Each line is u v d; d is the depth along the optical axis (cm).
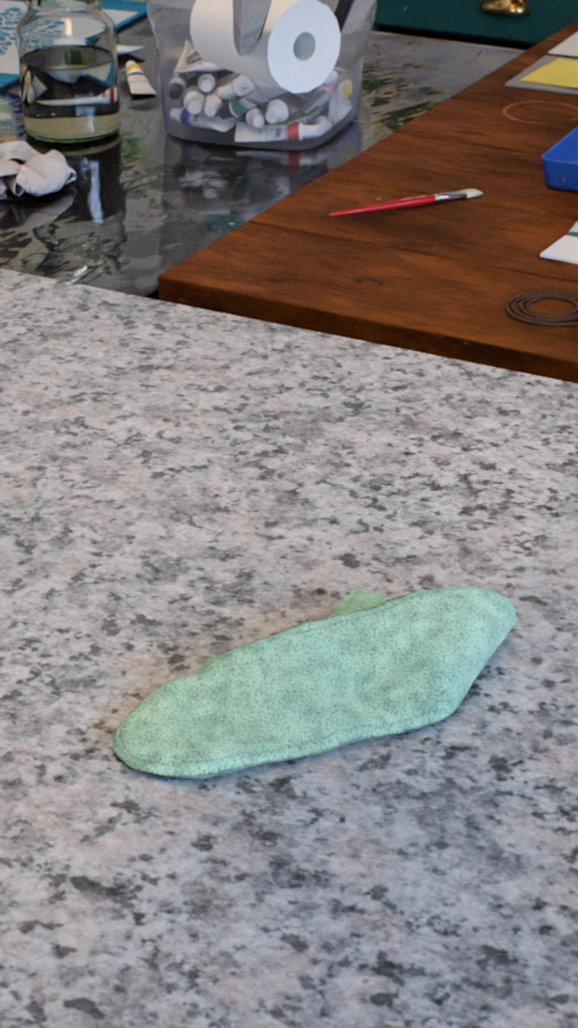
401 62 210.6
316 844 73.2
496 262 144.9
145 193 169.6
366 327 135.2
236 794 76.2
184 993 65.8
